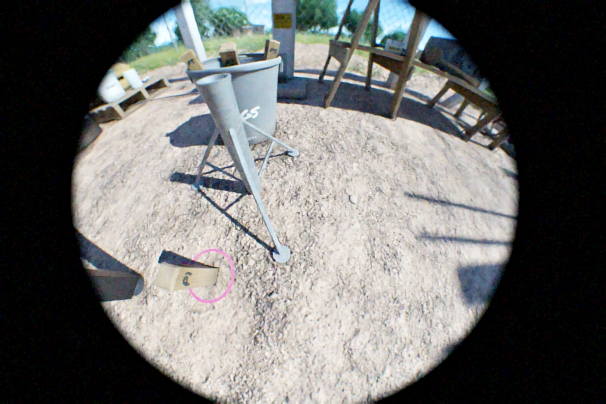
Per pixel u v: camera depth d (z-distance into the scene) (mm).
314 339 189
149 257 243
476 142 680
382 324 200
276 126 532
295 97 698
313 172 400
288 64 686
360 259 271
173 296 209
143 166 398
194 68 271
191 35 730
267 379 150
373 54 693
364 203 349
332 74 1150
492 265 240
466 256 263
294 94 683
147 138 499
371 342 183
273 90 350
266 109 374
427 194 376
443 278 238
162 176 374
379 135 543
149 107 725
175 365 142
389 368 154
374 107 725
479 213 341
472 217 331
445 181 416
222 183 367
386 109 731
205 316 198
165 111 656
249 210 326
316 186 373
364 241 293
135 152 444
